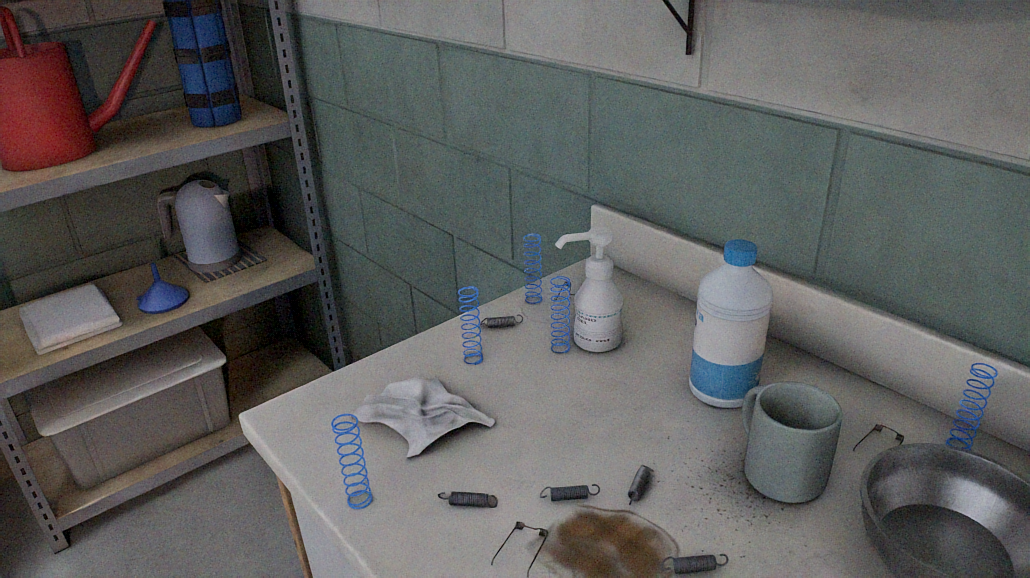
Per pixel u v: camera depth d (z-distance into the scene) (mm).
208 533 1878
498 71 1254
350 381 920
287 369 2354
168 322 1817
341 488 754
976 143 715
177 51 1727
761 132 903
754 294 777
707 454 779
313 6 1689
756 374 830
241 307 1938
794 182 891
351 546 687
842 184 843
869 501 675
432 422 827
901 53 742
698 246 1020
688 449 788
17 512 1953
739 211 970
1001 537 651
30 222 1880
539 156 1249
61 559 1806
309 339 2529
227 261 2048
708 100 950
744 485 737
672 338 980
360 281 2015
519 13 1165
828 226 880
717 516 702
